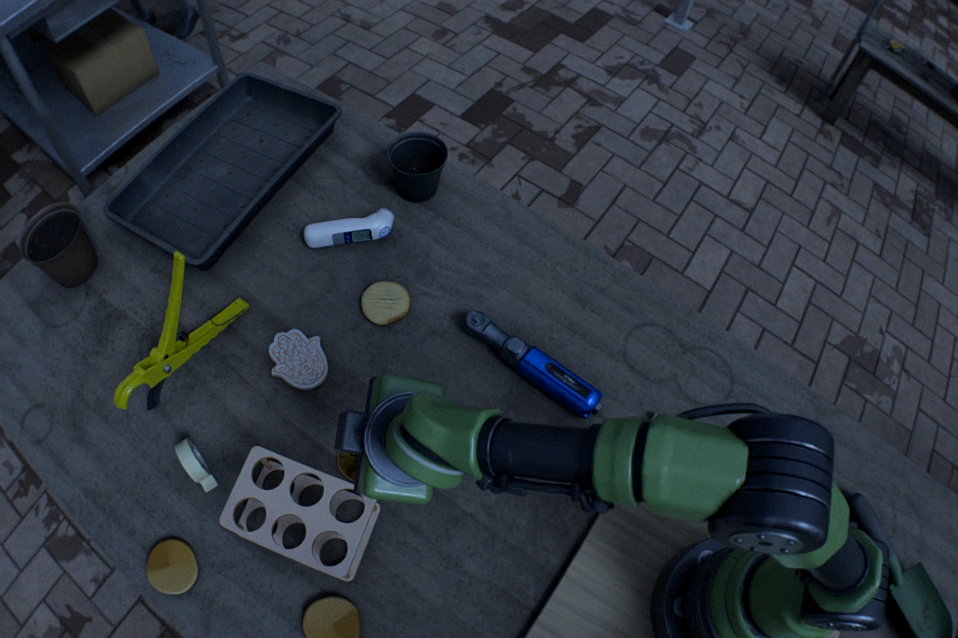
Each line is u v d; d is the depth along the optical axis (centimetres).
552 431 33.1
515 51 239.4
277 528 67.8
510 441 33.8
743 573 54.9
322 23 239.8
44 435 71.3
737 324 186.0
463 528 72.5
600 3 265.6
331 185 95.2
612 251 194.1
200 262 80.7
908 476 80.4
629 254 194.3
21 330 78.0
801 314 190.8
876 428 173.0
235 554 67.9
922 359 187.9
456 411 36.1
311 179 95.5
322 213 92.4
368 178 96.5
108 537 66.5
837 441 82.2
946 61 301.7
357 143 100.0
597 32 252.7
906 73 199.4
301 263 87.9
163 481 70.9
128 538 66.9
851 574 36.4
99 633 125.3
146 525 68.0
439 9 250.8
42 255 75.6
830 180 224.4
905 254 210.9
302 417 77.1
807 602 43.9
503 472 34.5
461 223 93.8
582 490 32.3
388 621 66.4
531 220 95.3
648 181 210.7
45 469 69.1
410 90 221.8
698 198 209.8
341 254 89.2
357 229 87.3
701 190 211.9
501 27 247.2
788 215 211.8
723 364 86.5
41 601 126.3
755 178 218.5
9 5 111.6
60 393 74.4
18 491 138.4
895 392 180.4
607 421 31.4
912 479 80.2
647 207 204.8
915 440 172.3
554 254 92.6
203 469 68.5
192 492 70.8
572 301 89.0
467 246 91.8
